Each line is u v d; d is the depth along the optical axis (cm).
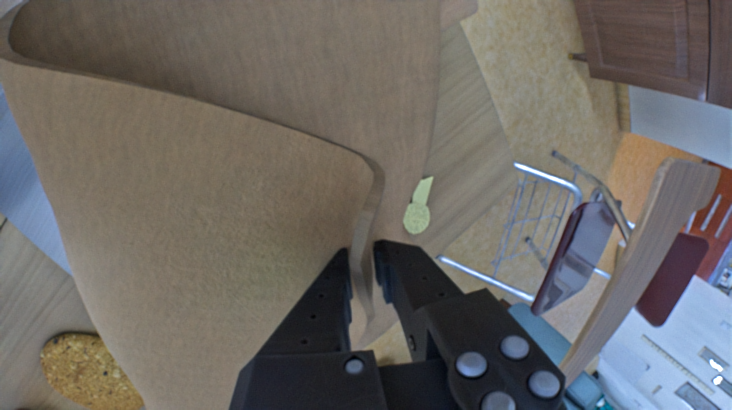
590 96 126.6
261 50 8.3
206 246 9.3
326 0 7.9
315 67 8.9
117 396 14.3
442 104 14.9
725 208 211.2
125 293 8.6
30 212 9.4
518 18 95.5
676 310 178.4
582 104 126.5
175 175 7.6
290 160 9.6
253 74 8.6
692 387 189.1
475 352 5.5
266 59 8.5
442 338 5.9
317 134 10.2
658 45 67.5
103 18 6.6
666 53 66.6
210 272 9.8
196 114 7.1
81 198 6.3
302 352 7.1
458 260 135.7
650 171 190.9
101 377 13.3
